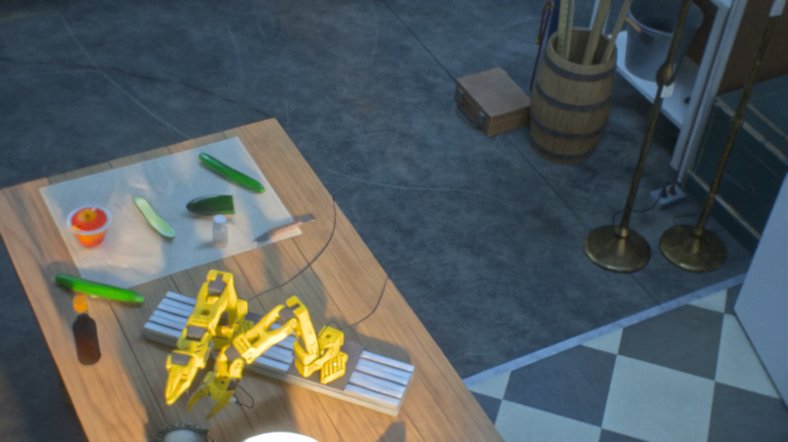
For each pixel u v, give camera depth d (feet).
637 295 13.144
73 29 16.052
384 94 15.482
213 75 15.536
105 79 15.321
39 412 11.519
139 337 9.006
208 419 8.165
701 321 12.925
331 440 8.433
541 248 13.584
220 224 9.565
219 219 9.580
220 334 8.510
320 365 8.550
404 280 13.080
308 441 7.318
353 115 15.125
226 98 15.207
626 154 14.902
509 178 14.432
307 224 10.009
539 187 14.347
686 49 14.776
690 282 13.343
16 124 14.564
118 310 9.188
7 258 12.950
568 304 12.977
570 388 12.133
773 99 13.531
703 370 12.427
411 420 8.608
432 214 13.881
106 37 15.975
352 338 9.128
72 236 9.729
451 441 8.492
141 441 8.333
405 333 9.199
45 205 9.975
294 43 16.170
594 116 14.158
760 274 12.350
